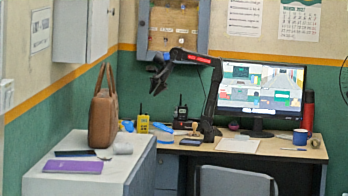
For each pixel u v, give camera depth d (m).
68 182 2.992
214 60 4.397
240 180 3.741
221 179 3.769
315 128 4.938
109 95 3.499
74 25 3.279
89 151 3.366
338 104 4.925
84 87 3.945
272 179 3.676
